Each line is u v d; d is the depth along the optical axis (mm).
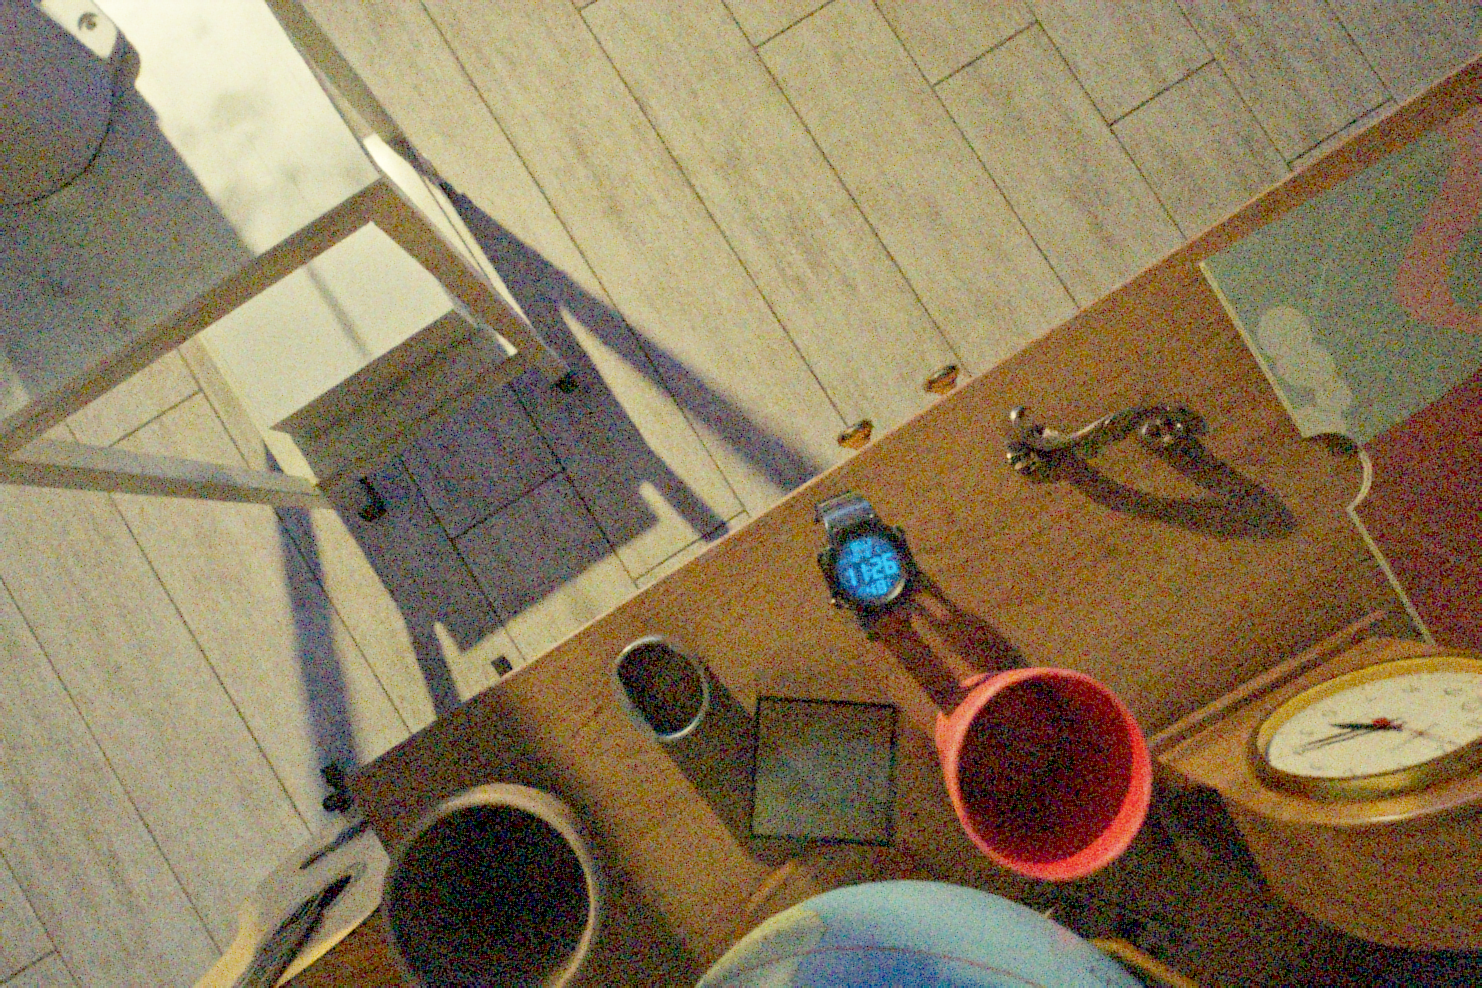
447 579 1322
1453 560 543
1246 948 534
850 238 1355
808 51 1372
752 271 1351
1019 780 532
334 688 1312
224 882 1295
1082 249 1354
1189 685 543
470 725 540
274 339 1017
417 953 447
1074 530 548
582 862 439
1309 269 553
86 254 596
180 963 1288
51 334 592
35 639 1317
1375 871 377
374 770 538
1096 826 466
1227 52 1374
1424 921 370
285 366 1016
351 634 1318
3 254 595
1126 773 461
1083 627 545
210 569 1322
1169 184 1361
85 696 1310
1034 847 468
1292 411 552
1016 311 1348
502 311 932
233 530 1325
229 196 598
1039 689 524
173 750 1306
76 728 1307
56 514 1326
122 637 1315
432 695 1312
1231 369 555
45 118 563
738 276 1351
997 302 1349
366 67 1369
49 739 1306
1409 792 371
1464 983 499
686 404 1339
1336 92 1370
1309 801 403
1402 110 565
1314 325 551
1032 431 543
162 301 594
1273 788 422
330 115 602
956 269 1352
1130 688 543
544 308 1347
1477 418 548
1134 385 554
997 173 1361
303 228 598
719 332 1345
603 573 1323
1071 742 517
